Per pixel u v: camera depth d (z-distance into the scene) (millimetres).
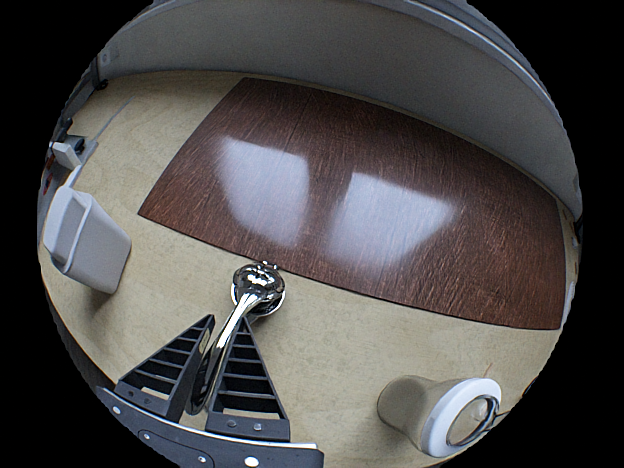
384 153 343
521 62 234
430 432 93
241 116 360
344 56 366
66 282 210
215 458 56
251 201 289
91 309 205
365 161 332
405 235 284
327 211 291
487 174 353
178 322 220
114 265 214
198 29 352
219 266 253
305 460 64
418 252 275
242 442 70
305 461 63
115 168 304
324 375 210
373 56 349
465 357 219
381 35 307
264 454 64
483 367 211
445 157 356
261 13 314
